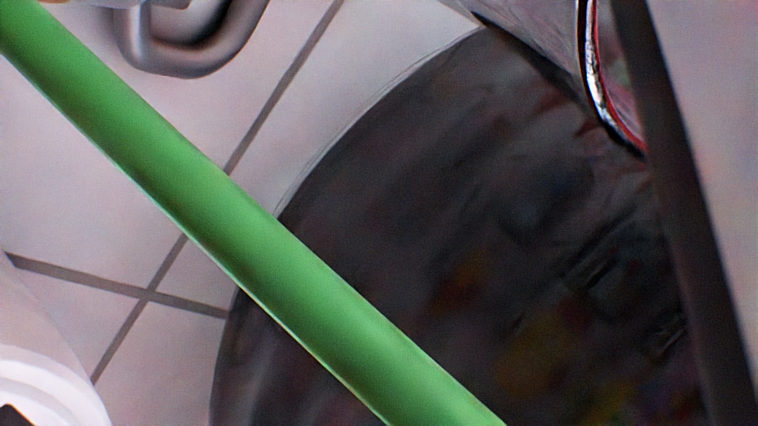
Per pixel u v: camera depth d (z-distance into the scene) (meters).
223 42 0.324
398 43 0.372
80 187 0.332
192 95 0.337
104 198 0.338
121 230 0.348
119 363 0.376
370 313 0.107
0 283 0.291
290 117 0.363
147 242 0.356
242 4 0.322
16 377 0.273
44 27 0.125
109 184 0.337
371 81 0.374
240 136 0.356
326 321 0.106
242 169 0.363
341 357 0.105
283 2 0.338
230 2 0.328
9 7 0.126
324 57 0.358
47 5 0.296
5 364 0.269
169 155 0.116
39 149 0.317
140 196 0.346
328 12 0.350
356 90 0.372
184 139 0.118
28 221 0.327
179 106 0.337
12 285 0.298
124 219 0.347
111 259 0.352
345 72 0.366
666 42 0.051
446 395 0.102
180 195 0.114
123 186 0.340
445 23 0.379
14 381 0.273
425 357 0.105
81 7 0.302
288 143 0.368
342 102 0.372
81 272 0.348
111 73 0.123
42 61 0.123
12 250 0.329
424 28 0.375
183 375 0.395
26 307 0.293
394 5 0.363
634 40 0.055
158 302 0.372
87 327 0.360
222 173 0.116
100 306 0.359
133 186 0.342
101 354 0.369
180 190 0.114
